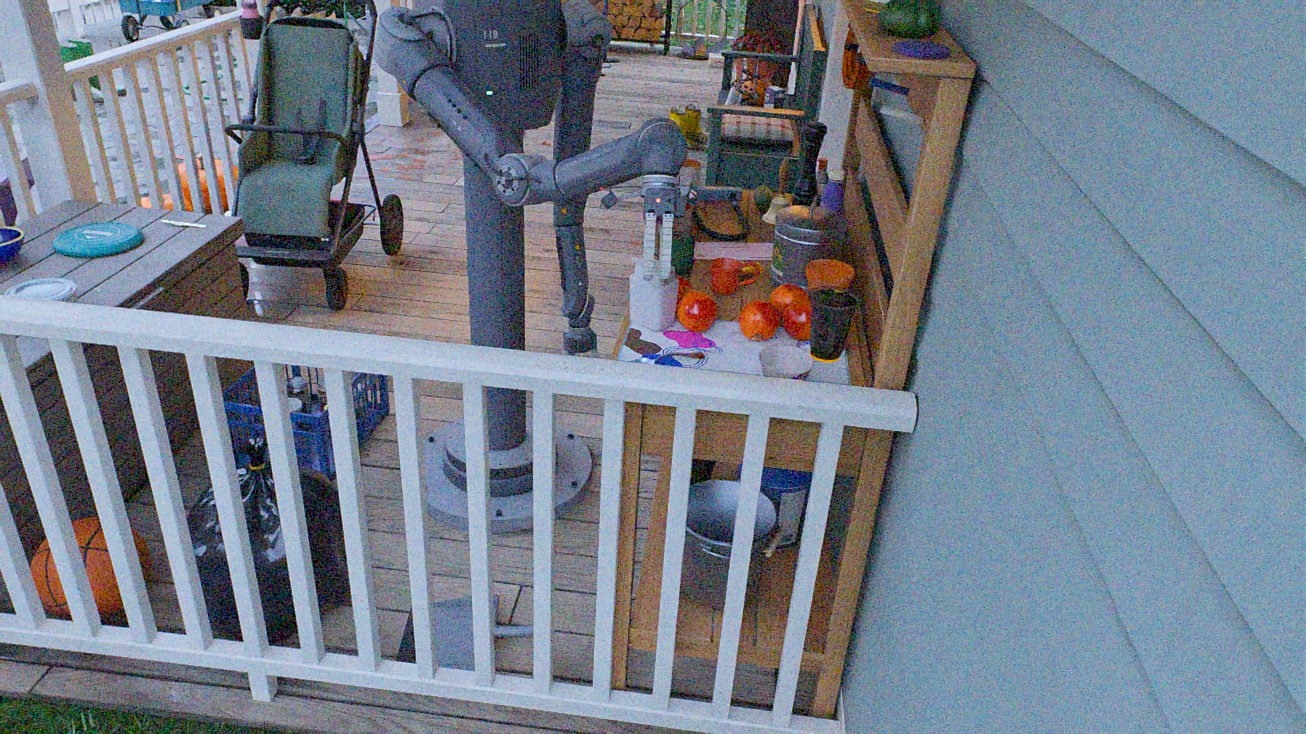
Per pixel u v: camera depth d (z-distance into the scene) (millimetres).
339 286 3672
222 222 2975
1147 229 761
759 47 6909
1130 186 806
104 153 3313
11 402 1760
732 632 1824
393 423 3047
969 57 1435
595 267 4223
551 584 1829
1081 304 884
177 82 3687
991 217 1243
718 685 1896
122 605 2217
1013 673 960
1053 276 965
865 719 1717
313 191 3598
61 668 2132
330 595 2228
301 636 1970
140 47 3431
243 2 3858
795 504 2128
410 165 5293
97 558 2150
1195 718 618
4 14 2850
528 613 2348
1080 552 840
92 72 3188
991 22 1350
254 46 4264
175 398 2784
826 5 4569
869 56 1372
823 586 2098
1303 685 514
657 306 1818
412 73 1976
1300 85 581
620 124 6299
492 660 1959
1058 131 1000
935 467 1390
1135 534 732
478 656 1937
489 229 2376
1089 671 786
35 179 3101
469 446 1686
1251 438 596
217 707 2059
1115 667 747
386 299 3826
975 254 1282
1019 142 1155
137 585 1969
